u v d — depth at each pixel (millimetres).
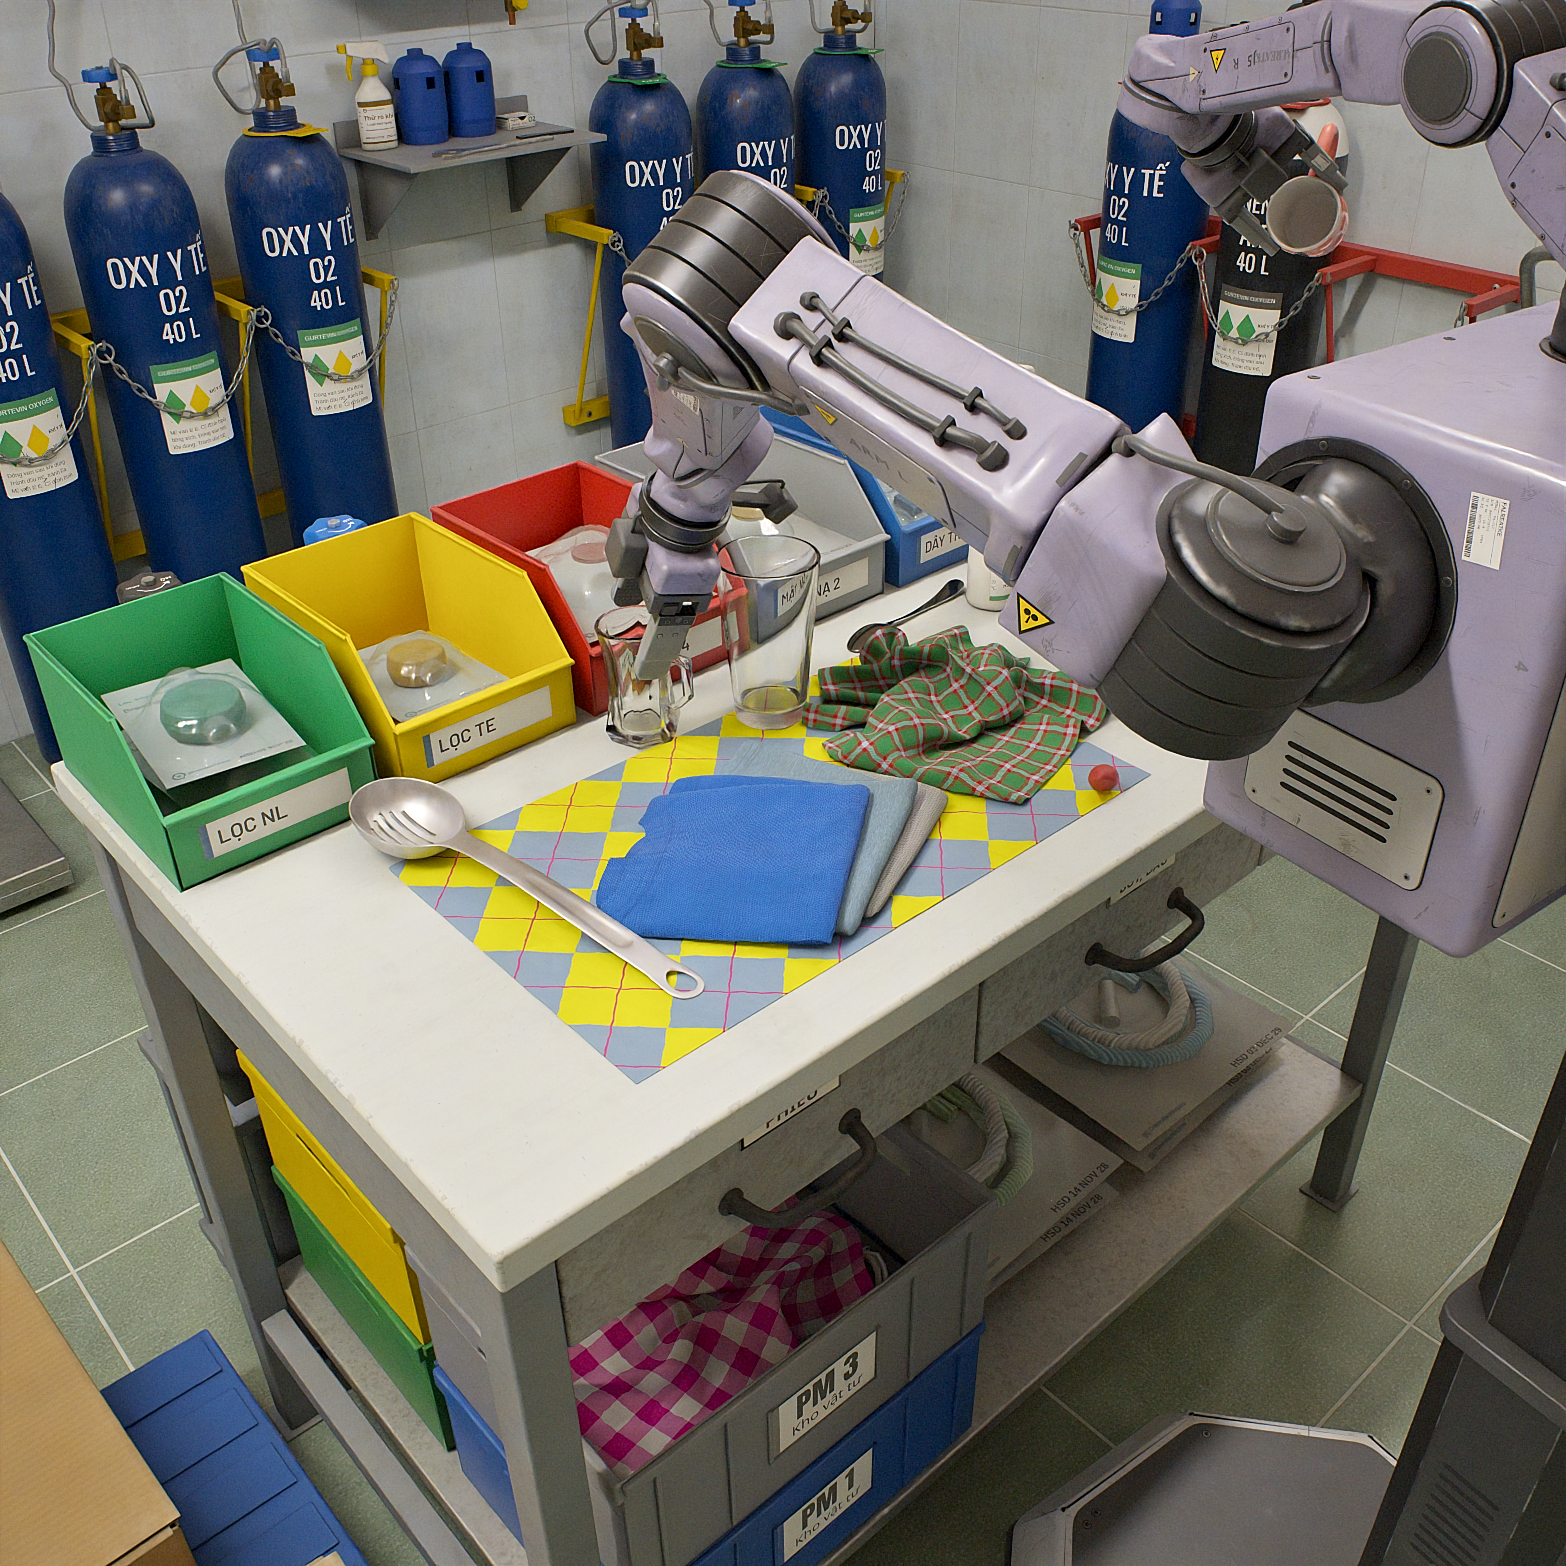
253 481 3114
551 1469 989
